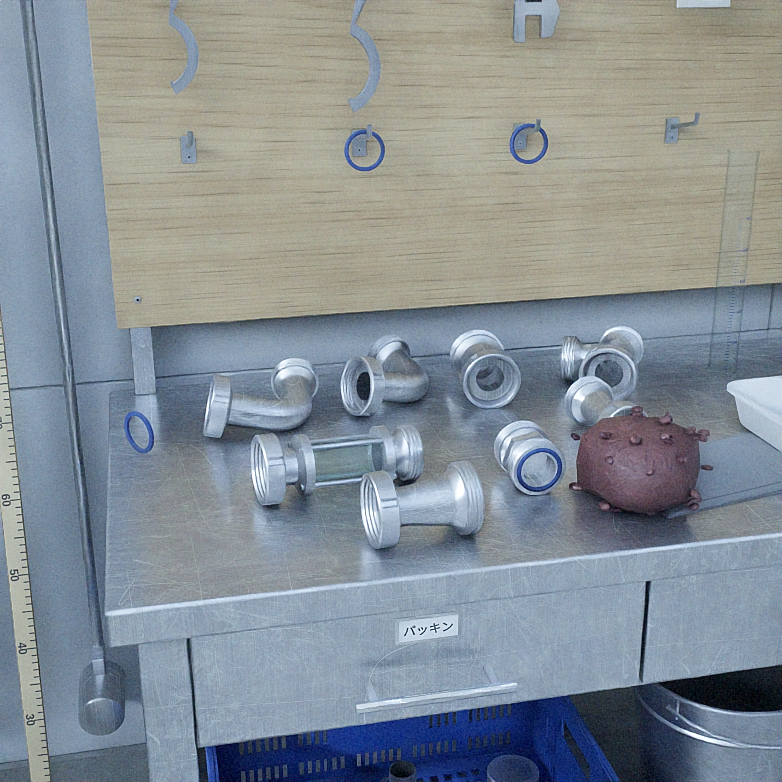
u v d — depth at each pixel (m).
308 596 1.154
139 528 1.273
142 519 1.293
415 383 1.598
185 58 1.501
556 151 1.654
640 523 1.279
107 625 1.117
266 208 1.591
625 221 1.714
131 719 1.908
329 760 1.806
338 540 1.245
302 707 1.228
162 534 1.260
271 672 1.205
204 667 1.185
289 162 1.576
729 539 1.246
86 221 1.619
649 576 1.237
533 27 1.586
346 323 1.754
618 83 1.640
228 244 1.596
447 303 1.697
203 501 1.335
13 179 1.578
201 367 1.728
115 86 1.494
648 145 1.682
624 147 1.674
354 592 1.164
